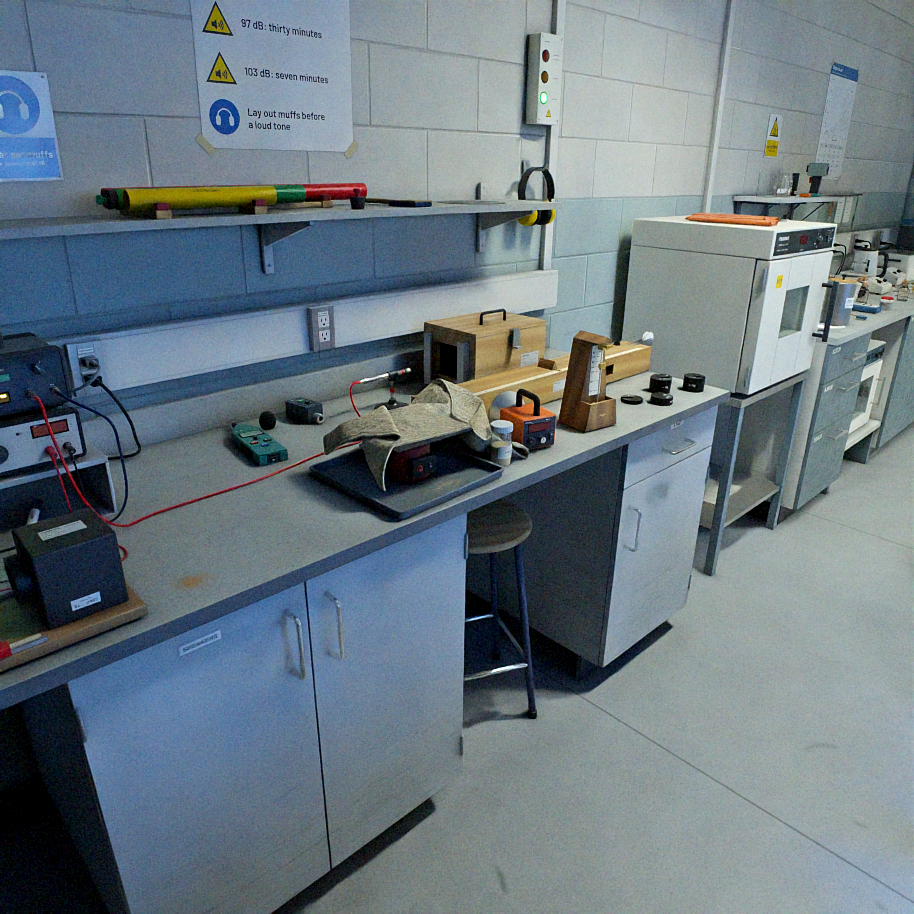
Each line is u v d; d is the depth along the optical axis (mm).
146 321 1625
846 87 3882
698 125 2963
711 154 3072
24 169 1368
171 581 1142
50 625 974
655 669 2323
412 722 1579
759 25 3076
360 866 1649
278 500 1422
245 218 1455
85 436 1580
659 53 2644
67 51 1361
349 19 1750
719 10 2834
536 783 1885
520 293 2415
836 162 4067
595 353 1778
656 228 2656
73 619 994
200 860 1259
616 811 1803
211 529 1306
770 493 3087
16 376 1193
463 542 1520
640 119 2678
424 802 1823
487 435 1718
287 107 1707
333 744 1418
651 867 1654
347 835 1535
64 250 1463
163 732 1127
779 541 3133
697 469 2233
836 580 2836
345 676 1385
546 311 2617
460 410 1739
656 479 2057
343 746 1441
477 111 2121
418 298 2108
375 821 1591
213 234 1675
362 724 1462
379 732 1508
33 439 1223
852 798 1838
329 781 1442
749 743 2021
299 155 1767
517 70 2182
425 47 1929
